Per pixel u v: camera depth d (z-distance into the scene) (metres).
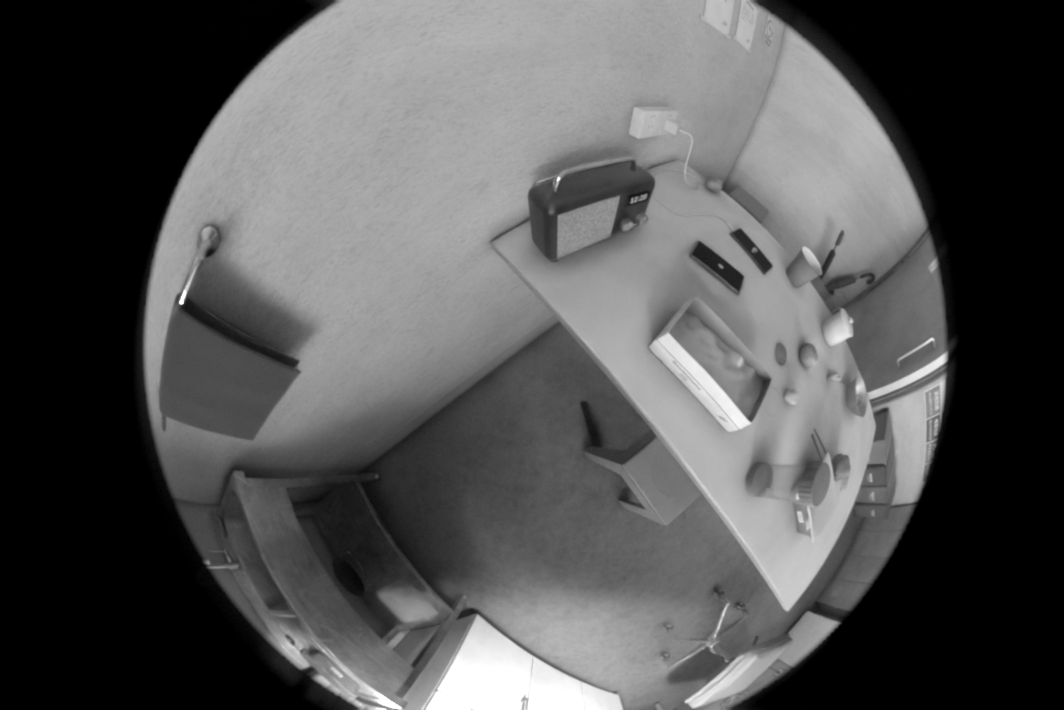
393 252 0.374
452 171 0.325
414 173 0.284
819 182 0.537
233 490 0.191
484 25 0.115
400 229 0.349
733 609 0.587
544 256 0.494
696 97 0.399
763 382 0.343
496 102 0.254
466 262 0.530
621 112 0.384
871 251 0.390
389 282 0.417
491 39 0.143
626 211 0.424
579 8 0.111
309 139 0.122
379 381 0.621
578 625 0.705
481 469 1.025
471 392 1.147
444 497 0.977
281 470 0.463
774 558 0.240
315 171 0.165
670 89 0.351
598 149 0.465
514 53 0.181
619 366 0.412
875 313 0.417
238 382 0.173
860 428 0.296
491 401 1.131
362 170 0.220
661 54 0.234
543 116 0.321
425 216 0.364
